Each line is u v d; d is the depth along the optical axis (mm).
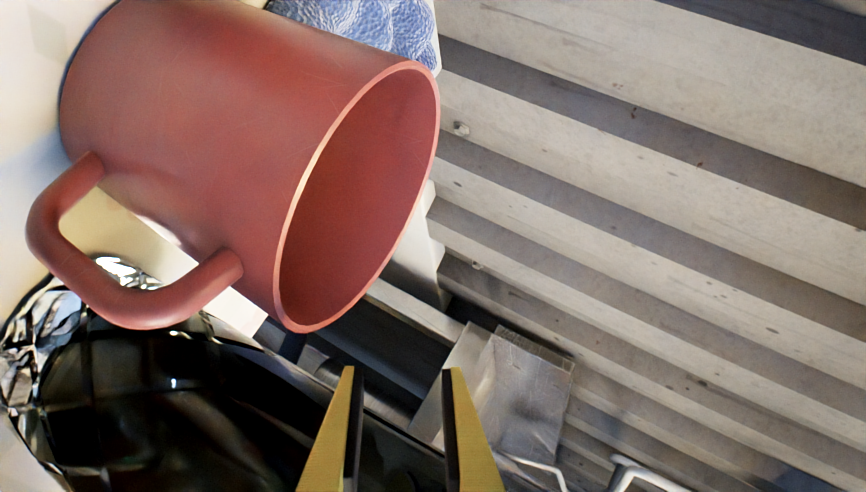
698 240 512
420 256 790
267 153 172
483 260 701
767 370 552
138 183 195
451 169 609
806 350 531
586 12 395
